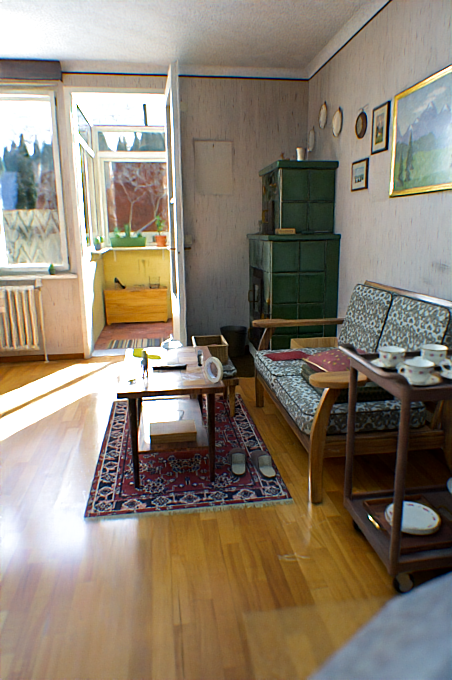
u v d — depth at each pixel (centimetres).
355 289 315.0
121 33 348.9
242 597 162.0
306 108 448.2
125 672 134.6
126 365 255.4
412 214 275.0
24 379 403.8
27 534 196.9
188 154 441.8
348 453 189.9
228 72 430.5
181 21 330.1
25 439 287.3
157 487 231.1
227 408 331.7
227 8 311.3
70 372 422.3
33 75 401.2
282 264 383.7
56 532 198.1
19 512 212.5
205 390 218.7
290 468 249.1
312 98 435.3
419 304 239.9
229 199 456.1
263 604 158.8
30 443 281.8
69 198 435.1
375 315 280.0
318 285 391.8
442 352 169.8
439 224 249.1
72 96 426.8
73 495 225.9
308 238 379.4
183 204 450.9
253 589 165.5
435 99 244.6
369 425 217.4
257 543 189.9
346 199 369.1
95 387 381.2
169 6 307.4
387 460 256.1
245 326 485.8
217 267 468.6
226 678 132.5
